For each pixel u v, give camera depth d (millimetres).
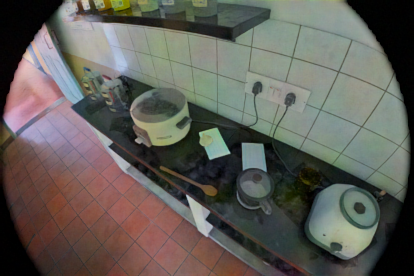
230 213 635
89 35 1238
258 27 550
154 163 791
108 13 621
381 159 566
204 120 946
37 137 2185
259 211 633
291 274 806
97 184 1685
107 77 883
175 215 1463
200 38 712
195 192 694
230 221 618
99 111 1058
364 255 501
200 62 801
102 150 1954
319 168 724
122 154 1342
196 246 1307
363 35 387
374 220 428
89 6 710
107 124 976
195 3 429
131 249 1311
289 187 681
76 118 2357
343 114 566
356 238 423
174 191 1128
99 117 1021
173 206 1439
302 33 485
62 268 1212
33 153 2004
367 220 431
